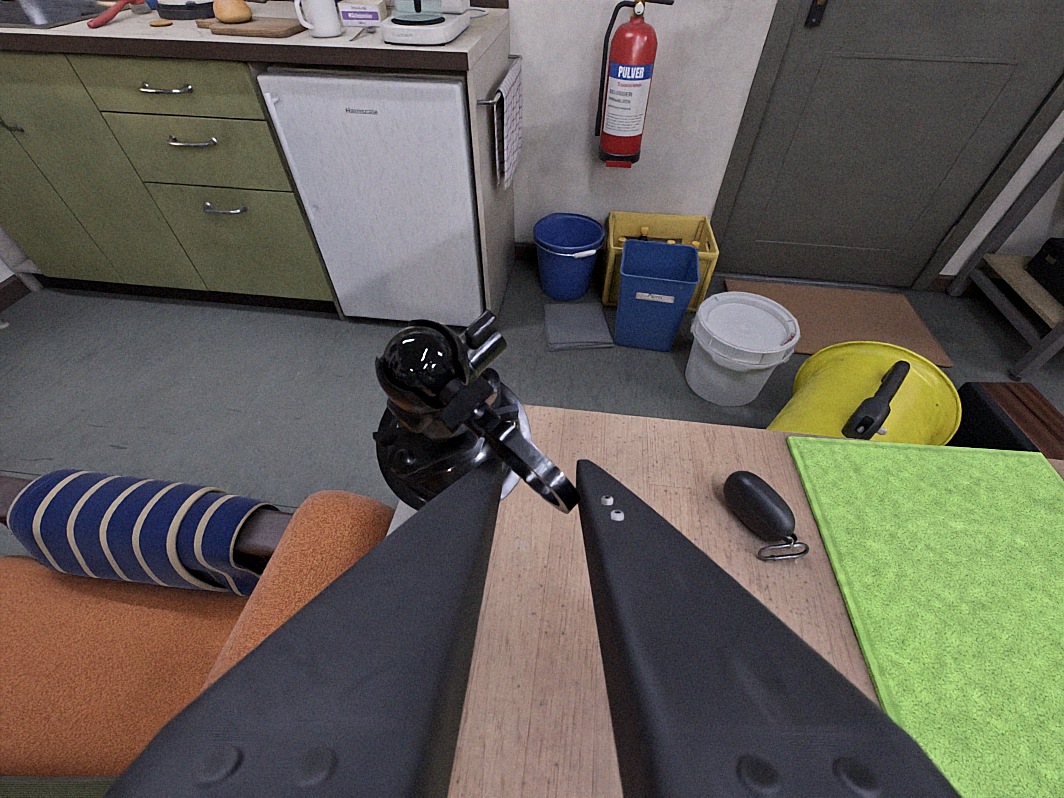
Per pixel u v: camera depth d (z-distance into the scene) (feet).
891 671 1.042
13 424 4.842
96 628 2.174
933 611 1.130
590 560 0.391
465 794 0.905
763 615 0.267
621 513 0.388
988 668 1.048
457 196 4.534
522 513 1.312
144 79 4.117
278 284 5.652
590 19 4.884
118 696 2.018
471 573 0.319
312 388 5.227
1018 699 1.008
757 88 5.110
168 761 0.178
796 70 4.982
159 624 2.213
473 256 5.013
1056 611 1.133
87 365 5.442
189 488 2.189
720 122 5.424
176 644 2.168
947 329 6.036
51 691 2.003
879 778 0.174
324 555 1.224
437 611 0.268
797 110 5.246
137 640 2.161
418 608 0.270
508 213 6.116
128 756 1.894
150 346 5.674
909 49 4.739
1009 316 5.529
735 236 6.414
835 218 6.065
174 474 4.451
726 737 0.189
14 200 5.242
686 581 0.299
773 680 0.219
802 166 5.662
